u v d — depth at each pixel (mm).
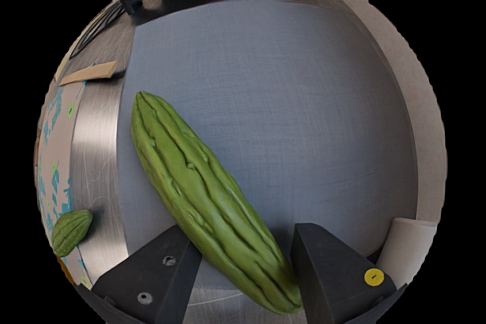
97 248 110
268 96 117
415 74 83
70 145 119
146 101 93
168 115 86
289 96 117
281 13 128
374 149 111
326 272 54
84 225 96
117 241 110
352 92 116
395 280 51
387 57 130
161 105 90
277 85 118
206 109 117
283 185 111
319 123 114
